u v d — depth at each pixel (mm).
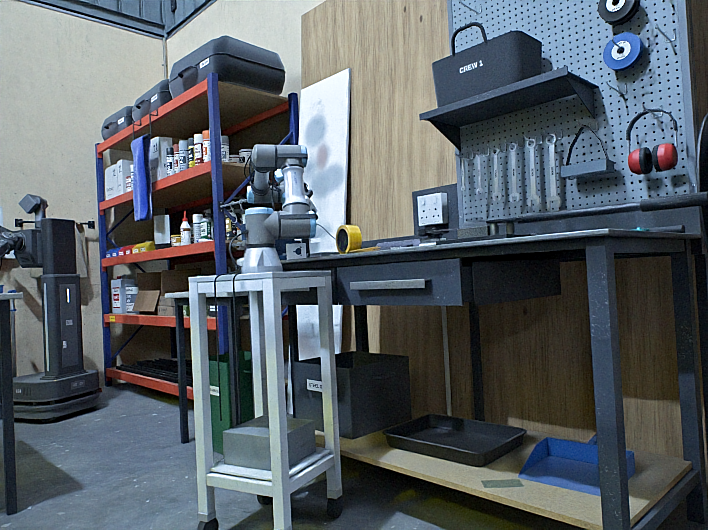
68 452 2601
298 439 1651
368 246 2647
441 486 1957
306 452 1685
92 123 4389
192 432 2841
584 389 2045
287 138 3357
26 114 4064
